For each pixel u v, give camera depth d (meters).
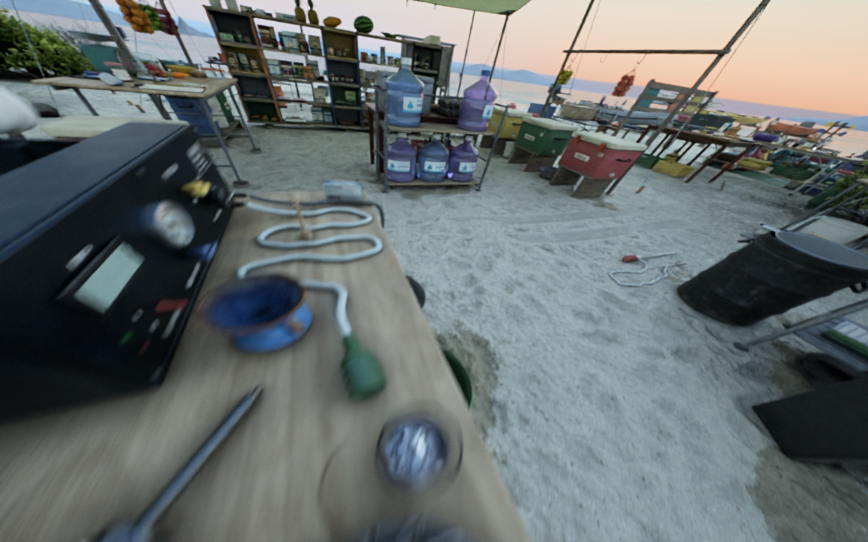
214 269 0.405
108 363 0.204
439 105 2.416
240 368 0.287
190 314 0.321
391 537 0.185
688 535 0.707
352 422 0.257
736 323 1.404
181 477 0.196
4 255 0.156
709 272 1.451
